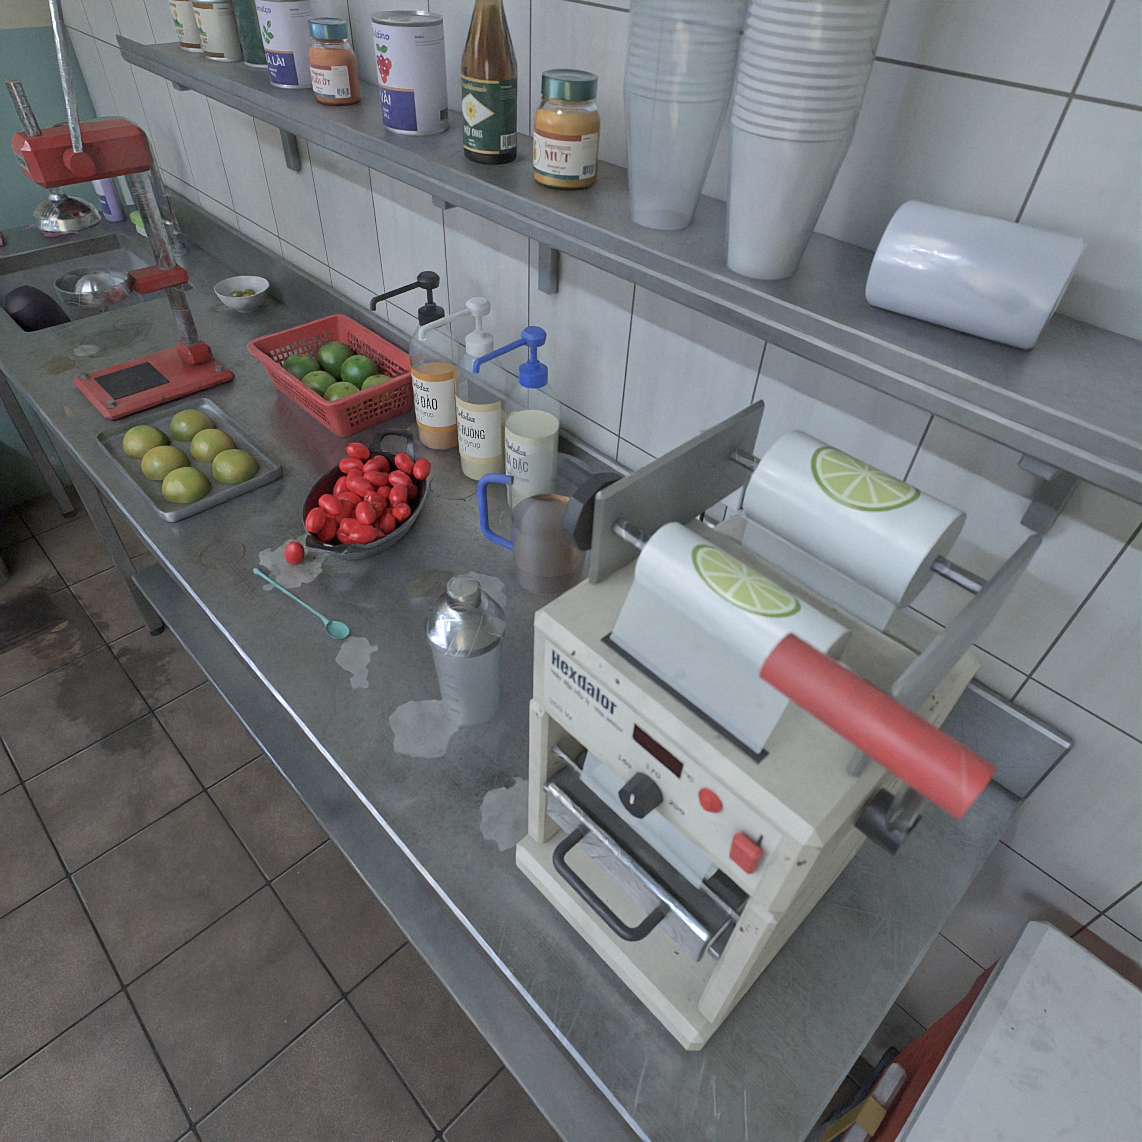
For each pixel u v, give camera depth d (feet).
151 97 5.750
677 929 1.905
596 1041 2.189
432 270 4.105
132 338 5.139
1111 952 2.905
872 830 1.541
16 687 6.371
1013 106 1.917
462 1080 4.457
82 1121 4.243
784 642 1.090
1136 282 1.900
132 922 5.030
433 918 4.411
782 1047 2.197
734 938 1.746
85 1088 4.355
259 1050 4.526
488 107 2.672
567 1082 3.846
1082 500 2.230
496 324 3.911
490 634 2.625
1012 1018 2.337
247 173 5.171
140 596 6.516
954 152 2.058
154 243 4.267
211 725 6.174
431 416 4.151
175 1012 4.655
